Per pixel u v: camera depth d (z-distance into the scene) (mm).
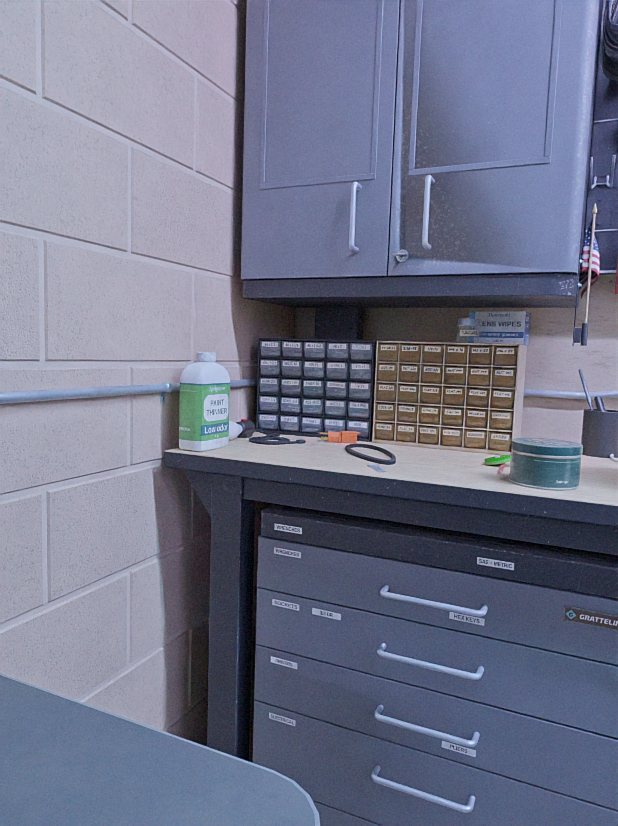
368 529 1089
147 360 1211
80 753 599
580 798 973
